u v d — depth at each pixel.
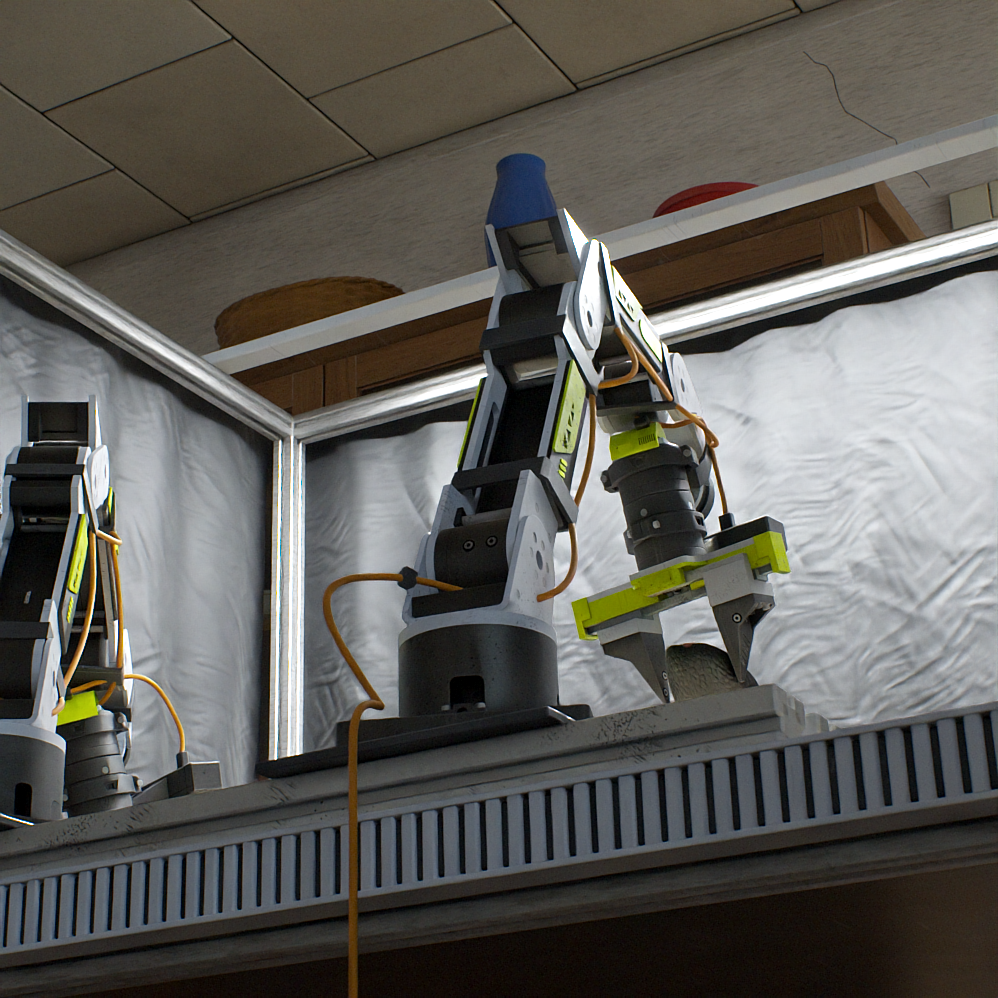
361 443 2.637
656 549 1.649
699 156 3.318
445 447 2.581
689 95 3.369
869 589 2.220
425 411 2.586
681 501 1.660
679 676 1.626
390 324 2.438
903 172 2.166
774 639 2.266
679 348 2.455
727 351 2.438
